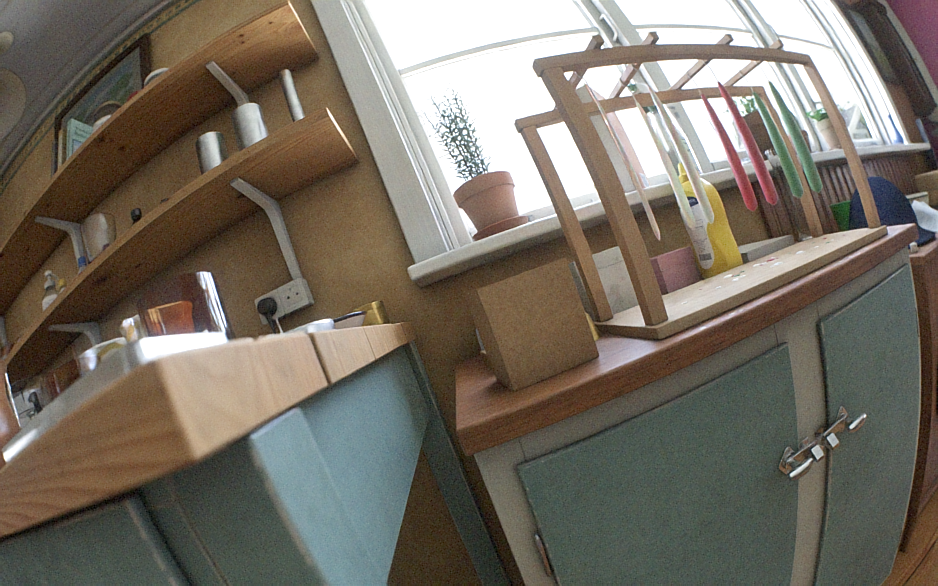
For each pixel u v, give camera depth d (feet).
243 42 1.619
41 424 0.385
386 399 1.312
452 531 2.541
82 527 0.409
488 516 2.520
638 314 1.309
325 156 1.976
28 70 1.376
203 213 1.918
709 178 1.754
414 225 2.184
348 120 2.192
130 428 0.294
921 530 1.266
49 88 1.847
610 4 2.154
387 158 2.130
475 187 1.936
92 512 0.405
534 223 1.830
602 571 1.083
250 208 2.179
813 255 1.004
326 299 2.353
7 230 2.287
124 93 2.074
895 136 1.791
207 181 1.632
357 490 0.774
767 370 0.986
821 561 1.091
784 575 1.095
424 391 2.134
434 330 2.366
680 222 2.230
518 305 1.081
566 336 1.098
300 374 0.588
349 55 2.024
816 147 2.321
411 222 2.182
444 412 2.431
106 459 0.300
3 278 1.970
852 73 2.033
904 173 1.909
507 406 0.986
